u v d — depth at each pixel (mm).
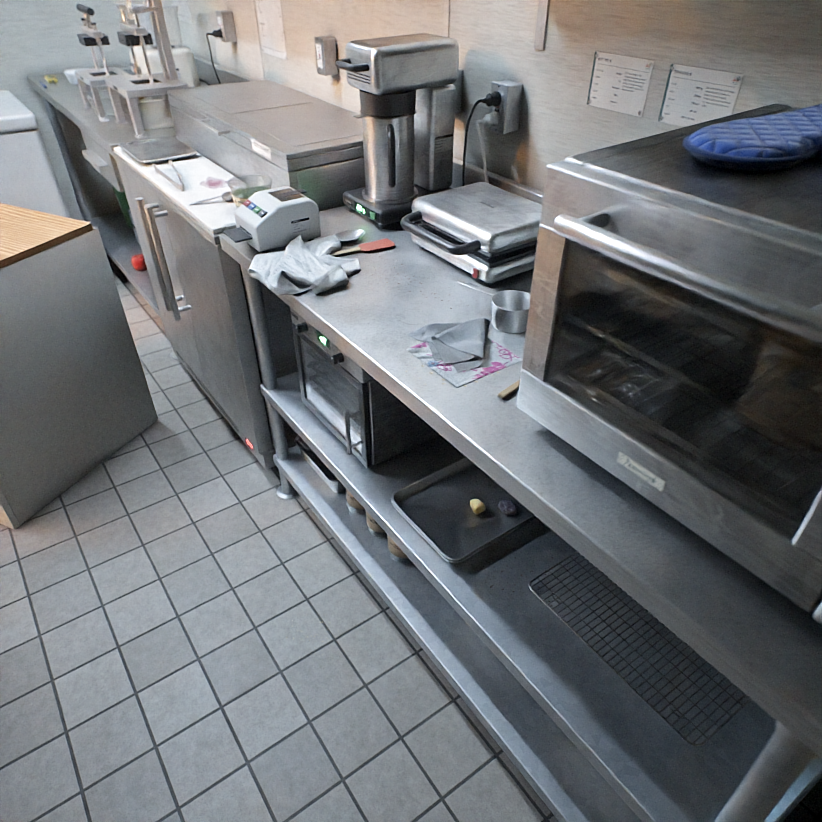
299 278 1372
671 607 748
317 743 1516
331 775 1460
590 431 875
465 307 1324
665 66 1259
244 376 1937
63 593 1858
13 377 1907
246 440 2251
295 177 1711
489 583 1334
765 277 604
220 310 1880
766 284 606
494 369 1138
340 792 1432
